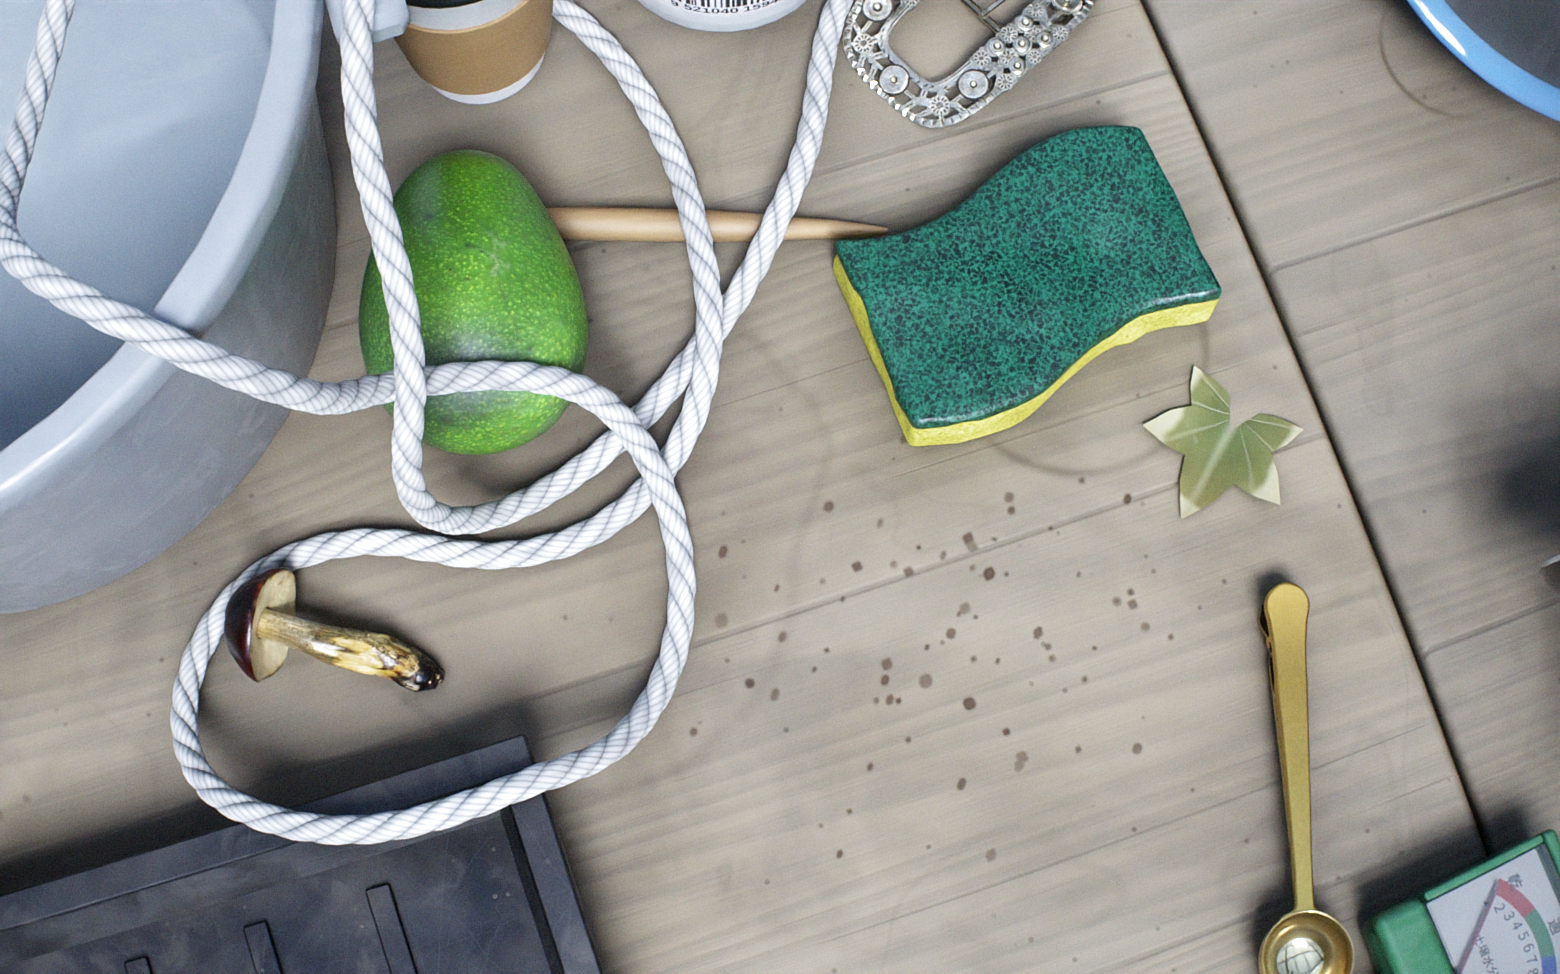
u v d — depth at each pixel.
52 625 0.650
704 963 0.623
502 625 0.650
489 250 0.613
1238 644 0.649
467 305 0.604
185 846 0.597
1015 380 0.644
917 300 0.651
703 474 0.663
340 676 0.646
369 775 0.638
